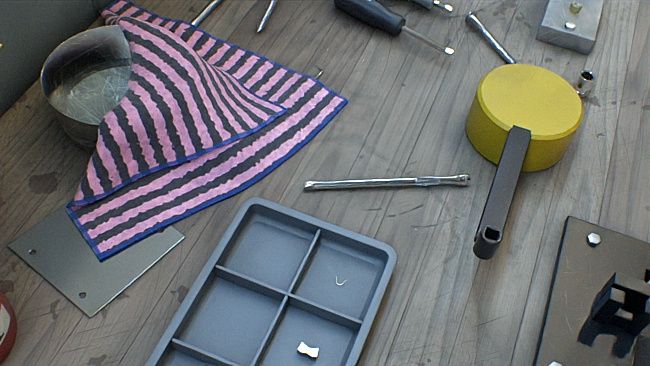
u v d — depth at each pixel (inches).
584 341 21.52
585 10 30.97
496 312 22.31
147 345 20.59
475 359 21.25
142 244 22.58
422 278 22.83
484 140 25.67
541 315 22.39
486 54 29.88
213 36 29.03
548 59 30.05
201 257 22.56
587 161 26.63
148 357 20.37
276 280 22.12
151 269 22.14
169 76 24.07
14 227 22.62
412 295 22.41
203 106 24.10
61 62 25.13
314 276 22.33
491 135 25.22
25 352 20.13
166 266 22.25
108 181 23.02
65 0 27.22
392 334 21.51
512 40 30.61
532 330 22.03
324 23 30.17
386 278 21.71
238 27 29.51
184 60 24.59
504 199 22.53
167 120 23.26
